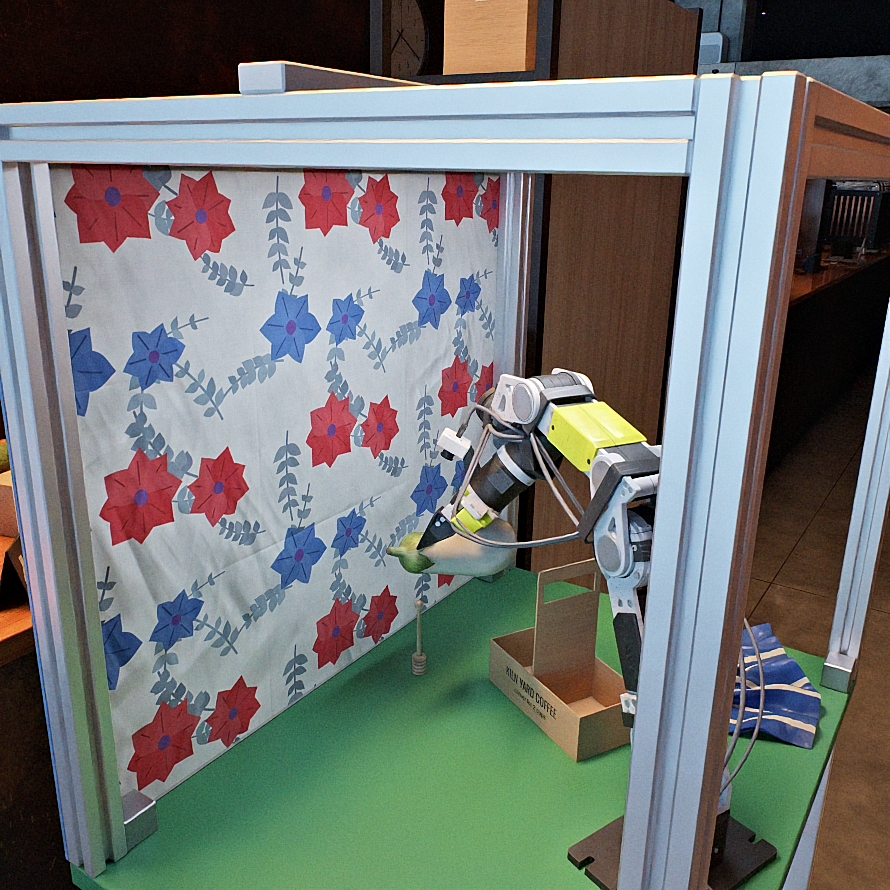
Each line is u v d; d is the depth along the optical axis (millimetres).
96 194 746
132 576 855
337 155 461
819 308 4623
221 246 874
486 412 991
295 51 3236
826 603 3003
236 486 954
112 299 779
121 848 857
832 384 5508
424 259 1177
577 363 2054
